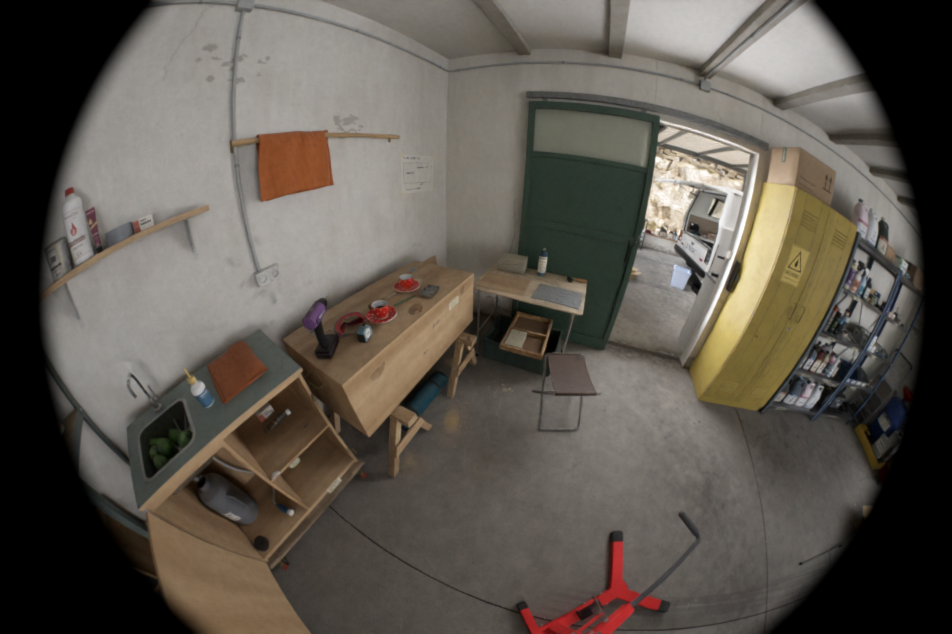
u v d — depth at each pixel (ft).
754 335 3.757
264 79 1.873
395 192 5.375
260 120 2.153
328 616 1.249
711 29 1.500
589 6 2.247
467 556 2.620
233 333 2.628
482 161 6.426
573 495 3.546
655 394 5.556
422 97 5.014
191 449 1.084
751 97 2.515
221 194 2.050
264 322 3.149
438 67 5.007
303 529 2.260
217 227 2.131
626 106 4.217
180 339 1.792
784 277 2.951
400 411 3.661
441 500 3.496
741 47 1.344
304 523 2.356
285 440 2.519
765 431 3.593
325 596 1.545
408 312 3.990
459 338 5.428
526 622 1.547
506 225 7.022
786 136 2.381
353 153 3.963
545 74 4.636
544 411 5.350
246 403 1.775
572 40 3.605
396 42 3.559
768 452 3.037
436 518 3.186
